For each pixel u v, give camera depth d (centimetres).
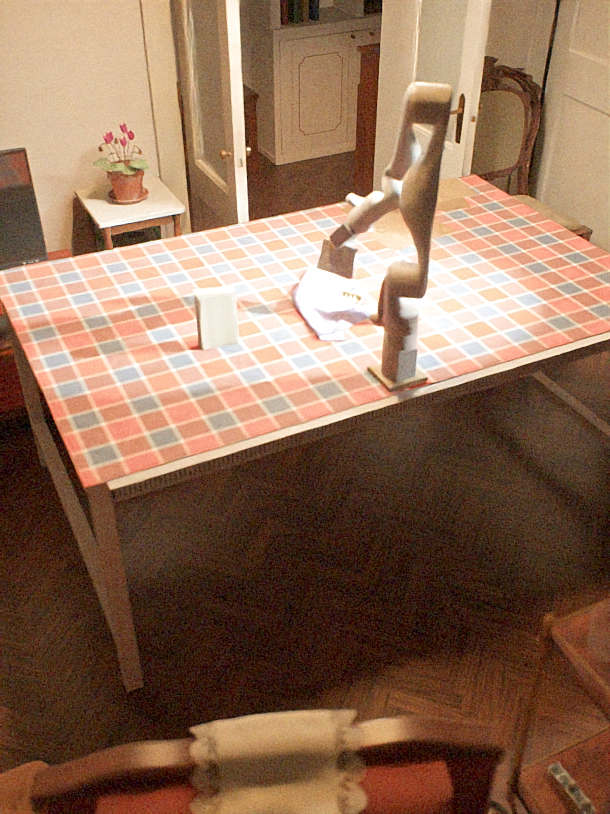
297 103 570.0
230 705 255.7
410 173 216.1
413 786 143.0
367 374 245.6
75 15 322.2
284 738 143.1
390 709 254.5
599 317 269.2
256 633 275.9
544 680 262.5
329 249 264.5
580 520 315.8
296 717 146.2
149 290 284.4
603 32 388.5
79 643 273.7
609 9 382.6
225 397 237.1
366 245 309.6
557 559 300.8
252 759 141.7
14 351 306.2
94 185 357.9
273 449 225.2
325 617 280.8
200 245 310.1
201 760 142.4
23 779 213.3
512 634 275.6
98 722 252.0
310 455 345.1
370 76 440.8
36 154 341.7
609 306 274.4
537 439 352.6
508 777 238.5
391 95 410.9
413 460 342.4
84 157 350.2
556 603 285.5
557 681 262.2
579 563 299.4
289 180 565.5
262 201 539.7
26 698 258.6
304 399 236.2
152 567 298.3
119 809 140.7
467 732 151.2
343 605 284.6
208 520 316.2
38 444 322.2
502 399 374.3
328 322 266.4
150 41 336.3
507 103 408.2
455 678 262.8
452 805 143.9
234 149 316.9
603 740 217.2
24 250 330.6
